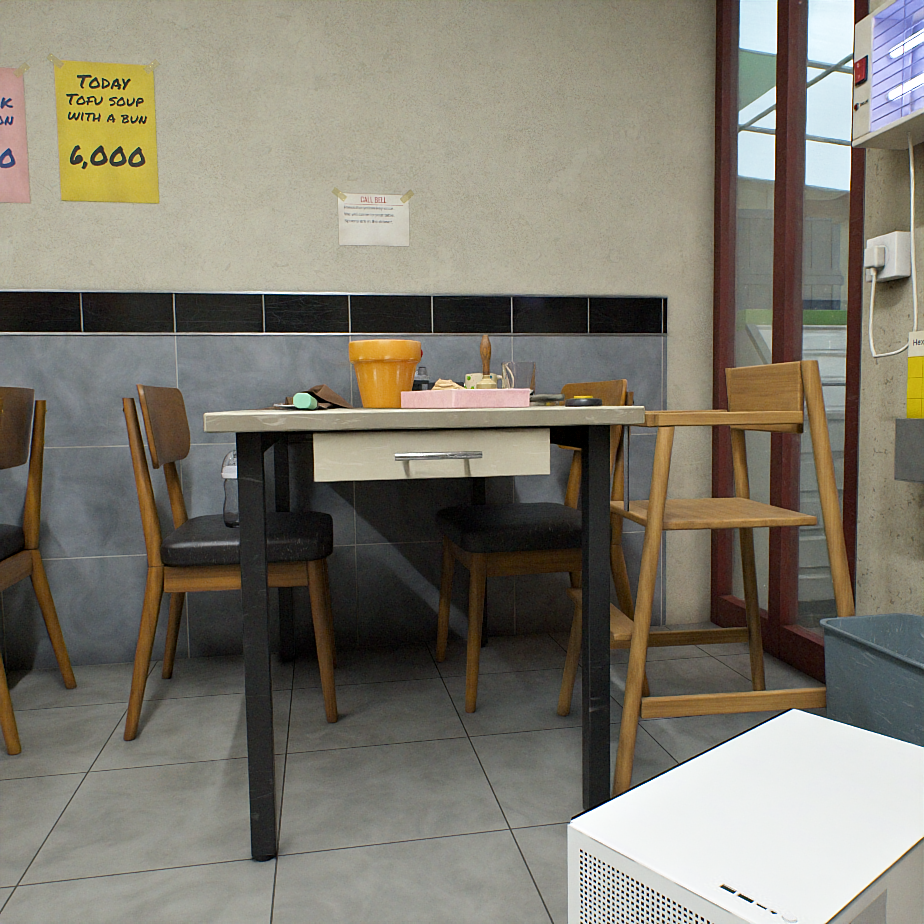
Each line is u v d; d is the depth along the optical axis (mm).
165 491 2340
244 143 2317
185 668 2301
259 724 1298
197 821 1451
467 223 2454
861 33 1479
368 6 2353
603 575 1389
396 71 2381
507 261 2485
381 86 2376
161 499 2340
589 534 1379
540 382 2526
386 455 1260
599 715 1407
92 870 1302
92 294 2264
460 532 1945
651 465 2615
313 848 1357
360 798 1527
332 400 1871
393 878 1268
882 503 1626
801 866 727
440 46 2400
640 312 2570
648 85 2527
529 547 1938
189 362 2326
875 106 1462
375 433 1255
